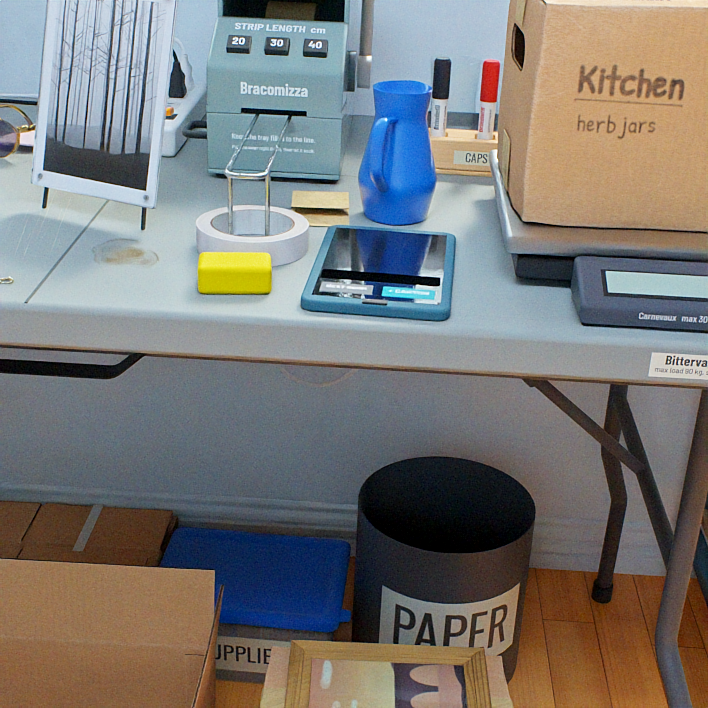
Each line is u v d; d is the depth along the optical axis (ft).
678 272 3.219
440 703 4.355
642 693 5.446
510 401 5.934
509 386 5.897
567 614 5.964
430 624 5.071
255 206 3.711
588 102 3.228
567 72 3.194
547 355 3.115
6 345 3.407
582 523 6.202
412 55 5.194
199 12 5.161
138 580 4.562
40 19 5.211
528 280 3.444
